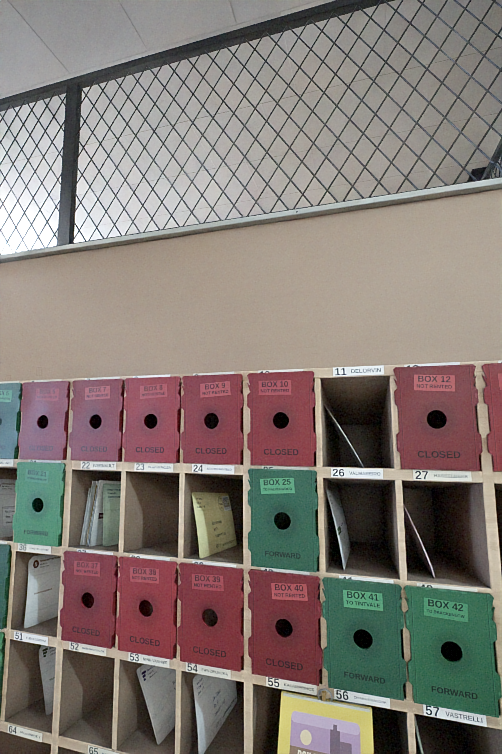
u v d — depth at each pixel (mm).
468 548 525
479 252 850
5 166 1796
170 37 1197
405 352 867
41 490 609
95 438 593
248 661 497
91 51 1240
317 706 461
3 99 1344
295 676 475
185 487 554
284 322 953
